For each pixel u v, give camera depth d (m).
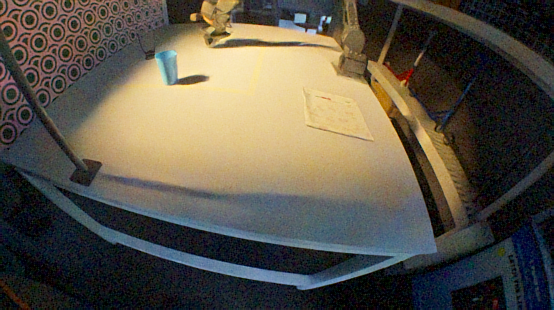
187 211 0.309
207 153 0.384
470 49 0.649
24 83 0.166
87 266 0.965
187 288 0.951
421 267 0.779
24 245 0.967
